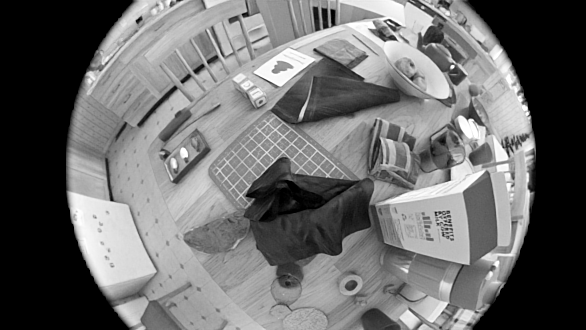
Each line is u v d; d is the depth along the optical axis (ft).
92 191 2.027
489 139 2.121
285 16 3.050
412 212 0.573
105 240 1.460
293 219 0.793
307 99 1.215
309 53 1.420
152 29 1.828
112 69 1.540
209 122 1.181
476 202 0.273
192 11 2.329
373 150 1.096
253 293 0.845
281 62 1.356
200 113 1.208
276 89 1.268
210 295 2.716
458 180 0.460
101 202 1.878
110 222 1.944
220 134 1.150
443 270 0.375
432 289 0.376
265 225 0.869
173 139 1.141
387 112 1.232
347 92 1.233
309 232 0.794
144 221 3.109
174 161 1.023
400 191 1.050
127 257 1.913
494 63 1.817
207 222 0.972
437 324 0.655
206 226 0.929
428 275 0.436
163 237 3.047
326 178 1.055
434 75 1.153
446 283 0.321
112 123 3.441
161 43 0.908
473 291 0.179
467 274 0.253
